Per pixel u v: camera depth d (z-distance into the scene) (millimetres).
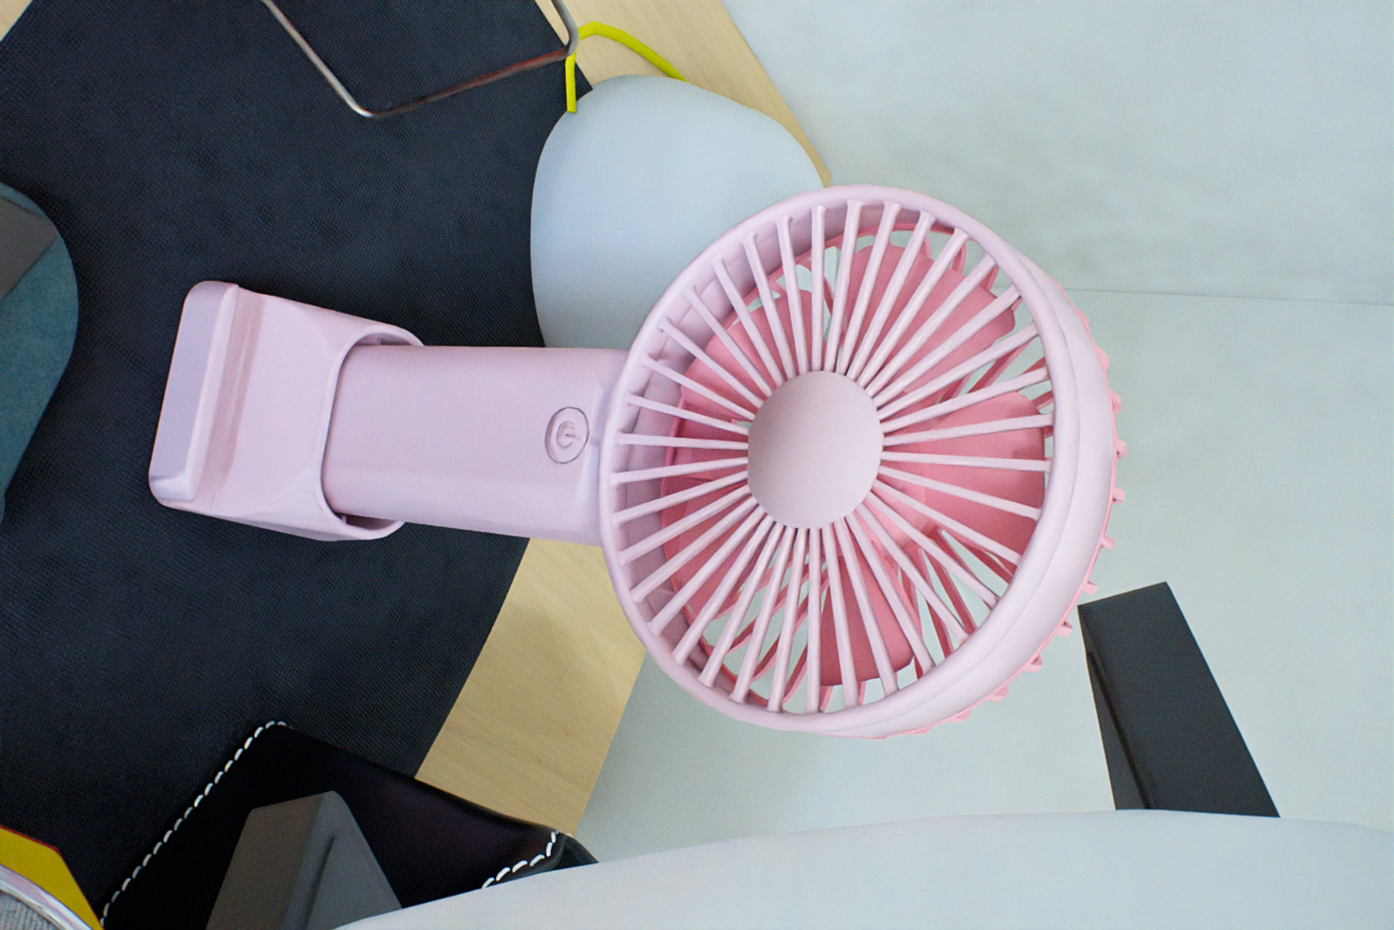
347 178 395
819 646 271
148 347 349
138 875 351
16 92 313
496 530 335
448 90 360
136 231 343
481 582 452
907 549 295
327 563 402
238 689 380
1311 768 471
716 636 611
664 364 315
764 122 466
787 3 520
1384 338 533
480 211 433
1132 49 475
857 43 525
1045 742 521
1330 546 505
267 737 375
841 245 311
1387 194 486
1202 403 557
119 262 340
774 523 282
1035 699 531
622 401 307
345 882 70
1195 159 511
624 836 584
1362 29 427
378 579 418
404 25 405
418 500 343
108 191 336
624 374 306
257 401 362
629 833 583
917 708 260
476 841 330
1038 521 247
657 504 297
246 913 64
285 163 378
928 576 292
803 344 285
